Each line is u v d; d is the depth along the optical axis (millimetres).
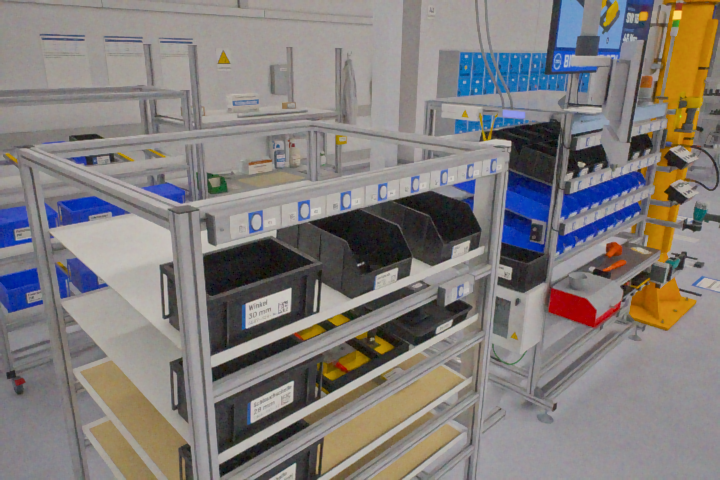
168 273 1196
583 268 2969
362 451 1597
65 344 1776
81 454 1903
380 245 1624
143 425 1633
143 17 6076
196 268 1024
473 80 9807
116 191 1144
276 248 1395
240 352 1192
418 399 1851
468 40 10244
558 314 2650
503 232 2885
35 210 1623
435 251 1665
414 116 9023
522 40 11529
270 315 1245
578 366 3199
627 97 1868
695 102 3265
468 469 2097
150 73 3671
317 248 1510
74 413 1851
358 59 8435
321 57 7926
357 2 8160
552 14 2428
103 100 2967
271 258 1421
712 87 21412
